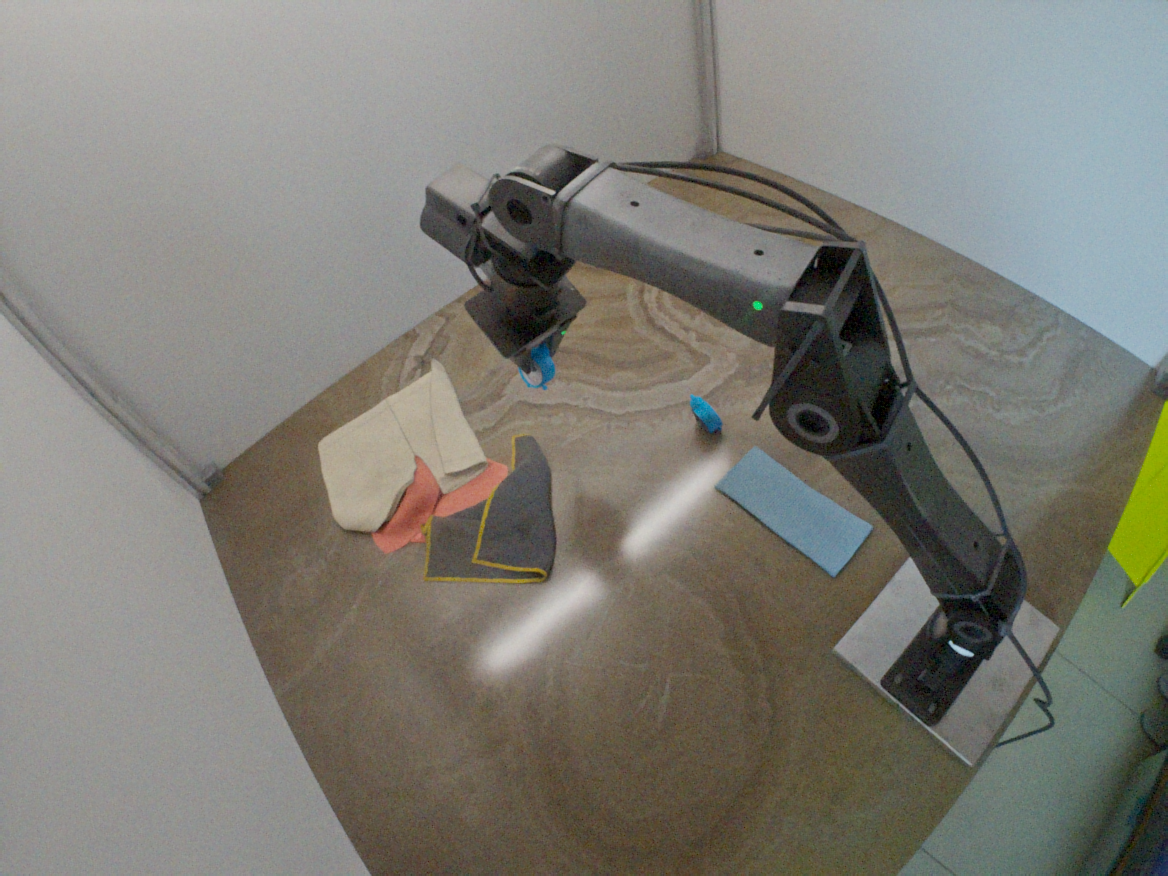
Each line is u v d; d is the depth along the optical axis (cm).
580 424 80.5
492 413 84.1
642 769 53.7
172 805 32.4
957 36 65.3
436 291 98.0
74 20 38.4
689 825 49.7
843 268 34.8
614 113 99.4
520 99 85.7
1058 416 68.8
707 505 70.2
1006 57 61.7
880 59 77.9
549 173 38.2
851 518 65.3
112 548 49.1
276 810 44.7
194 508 79.7
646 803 51.6
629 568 67.0
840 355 31.7
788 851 46.7
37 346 53.5
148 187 56.6
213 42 51.7
